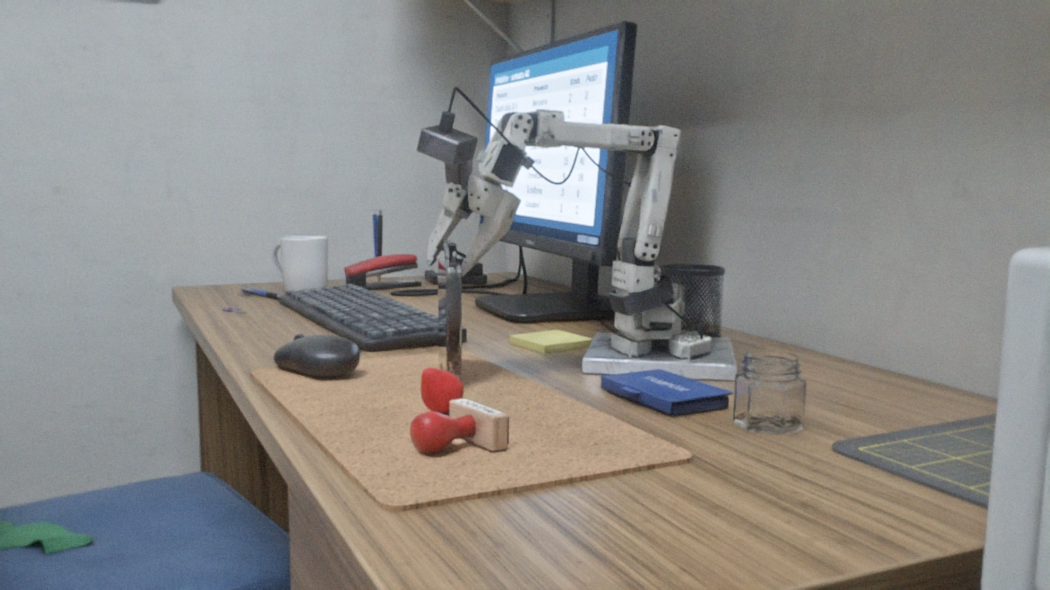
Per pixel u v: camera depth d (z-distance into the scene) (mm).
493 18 1916
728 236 1302
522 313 1326
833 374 1019
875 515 609
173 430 1764
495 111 1571
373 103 1837
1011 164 899
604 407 873
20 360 1639
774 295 1221
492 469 681
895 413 860
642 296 987
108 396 1708
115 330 1697
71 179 1634
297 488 695
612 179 1170
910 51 1001
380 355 1098
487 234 937
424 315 1236
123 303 1697
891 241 1039
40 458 1675
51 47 1593
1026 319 418
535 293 1530
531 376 997
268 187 1775
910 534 578
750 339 1219
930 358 999
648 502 629
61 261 1645
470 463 694
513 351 1128
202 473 1536
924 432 790
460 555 541
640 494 644
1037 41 868
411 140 1879
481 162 951
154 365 1734
